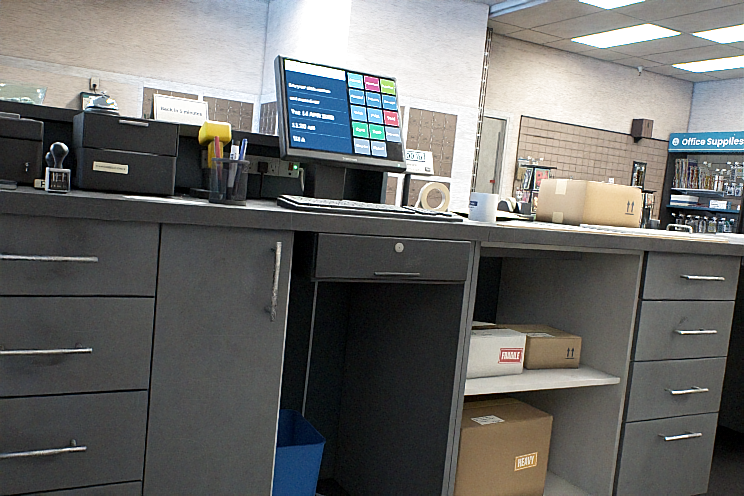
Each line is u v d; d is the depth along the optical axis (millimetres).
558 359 2071
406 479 1914
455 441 1760
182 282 1352
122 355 1315
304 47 6718
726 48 7870
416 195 6897
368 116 1801
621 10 6777
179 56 7352
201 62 7470
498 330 1981
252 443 1468
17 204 1169
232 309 1409
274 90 7445
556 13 7107
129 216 1259
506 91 8419
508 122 8489
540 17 7321
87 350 1242
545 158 8826
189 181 1971
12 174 1398
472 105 7103
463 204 7182
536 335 2060
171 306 1348
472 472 1906
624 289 2049
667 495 2175
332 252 1465
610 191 2375
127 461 1345
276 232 1433
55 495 1289
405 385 1941
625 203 2423
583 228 2138
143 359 1335
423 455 1843
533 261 2410
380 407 2063
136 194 1515
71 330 1265
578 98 8993
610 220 2394
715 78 9602
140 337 1327
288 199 1544
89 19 6892
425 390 1848
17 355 1189
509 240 1695
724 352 2223
